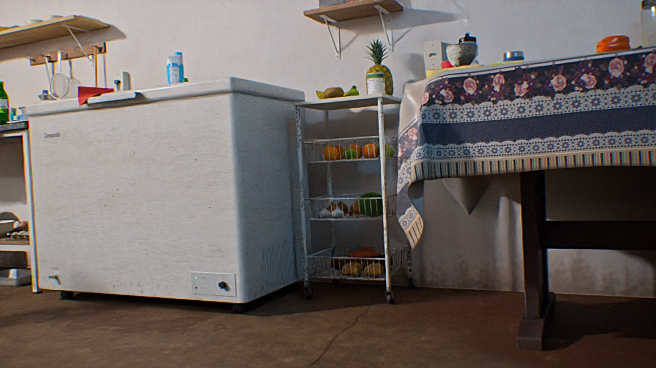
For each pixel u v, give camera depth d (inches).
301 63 109.15
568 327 73.05
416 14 99.09
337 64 105.94
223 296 86.22
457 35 96.23
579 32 88.18
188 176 88.00
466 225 97.08
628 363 59.61
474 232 96.55
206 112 85.98
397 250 102.60
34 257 111.05
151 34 124.60
